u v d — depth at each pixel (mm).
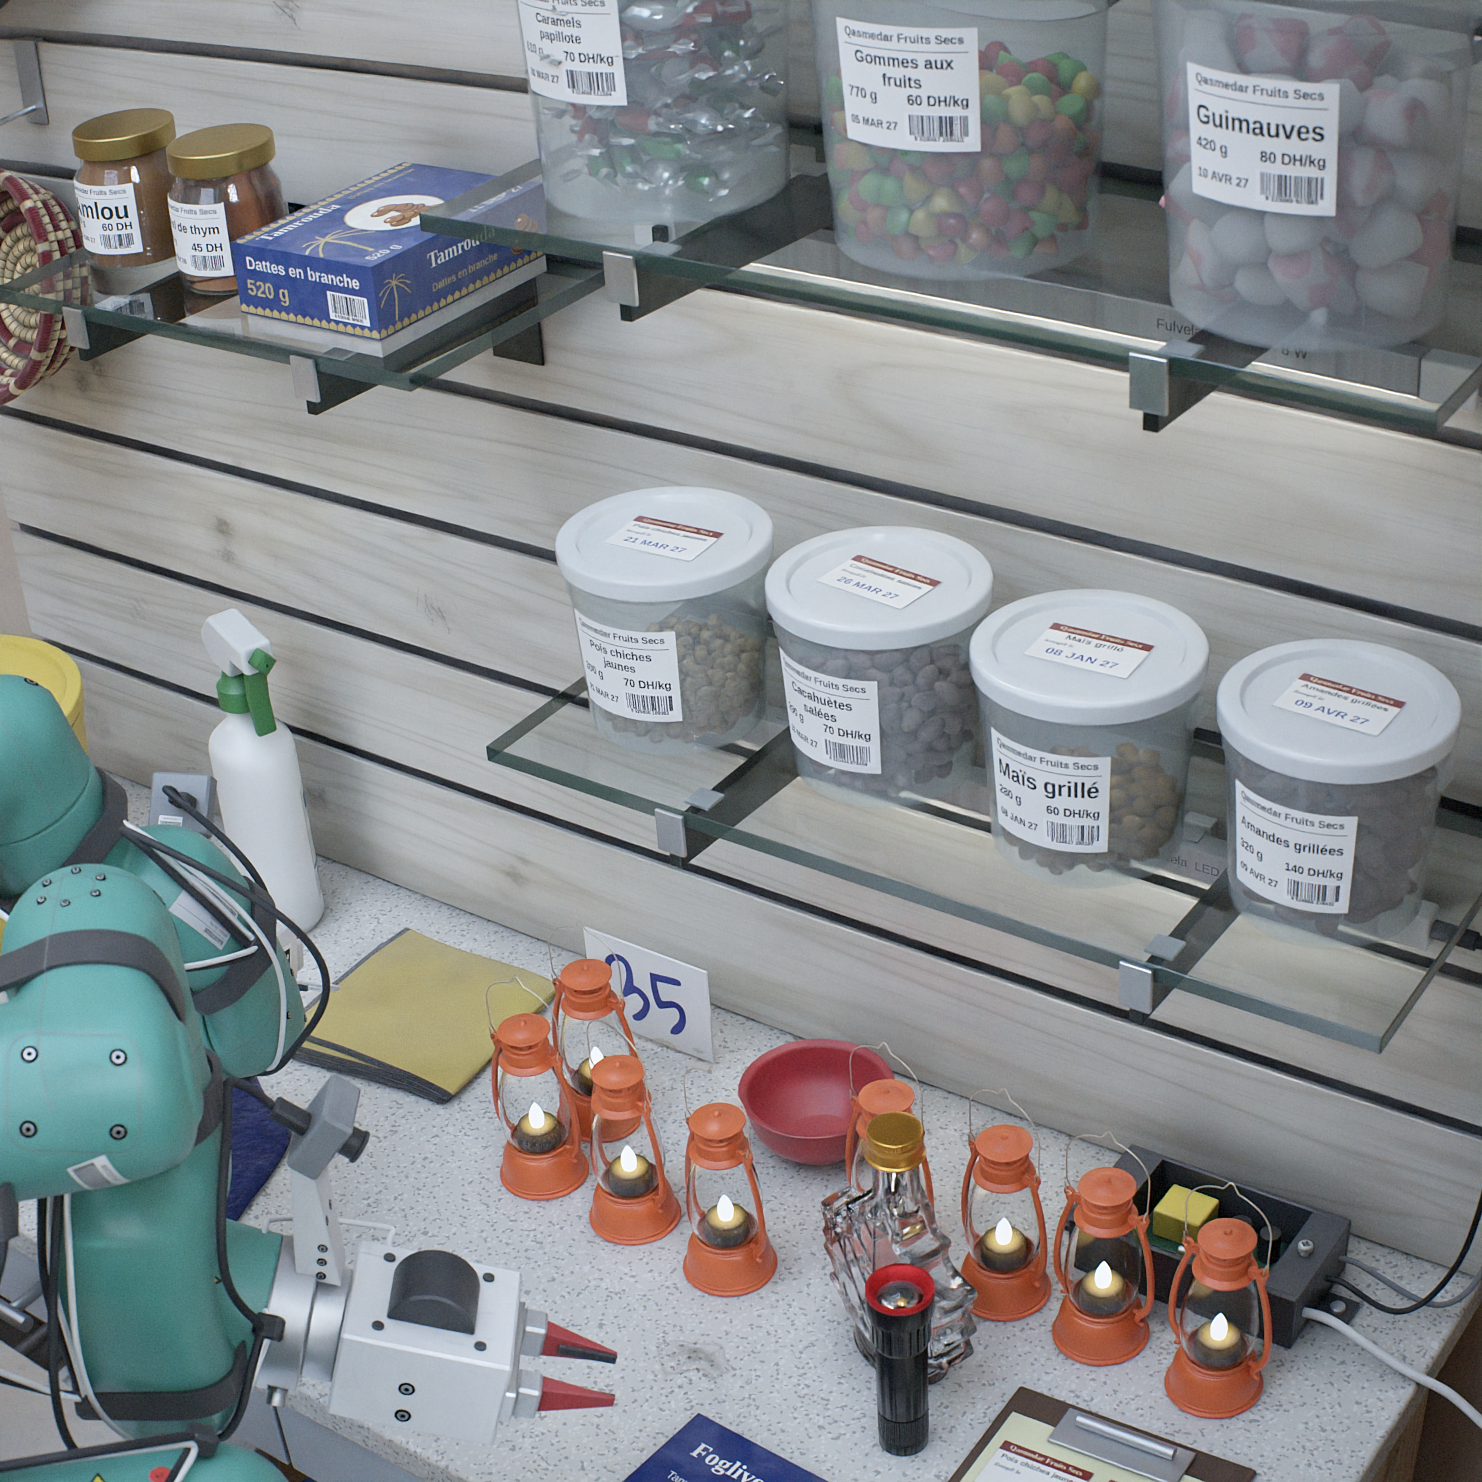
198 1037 1073
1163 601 1344
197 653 1887
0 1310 1598
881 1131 1334
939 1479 1333
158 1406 1087
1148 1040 1498
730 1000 1707
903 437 1397
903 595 1299
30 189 1676
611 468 1540
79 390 1825
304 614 1804
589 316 1492
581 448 1547
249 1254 1157
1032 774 1224
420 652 1747
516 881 1784
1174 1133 1521
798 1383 1406
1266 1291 1386
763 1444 1366
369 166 1541
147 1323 1061
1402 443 1212
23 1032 941
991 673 1218
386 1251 1202
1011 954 1532
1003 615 1267
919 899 1267
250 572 1801
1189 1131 1513
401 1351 1143
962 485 1388
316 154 1563
